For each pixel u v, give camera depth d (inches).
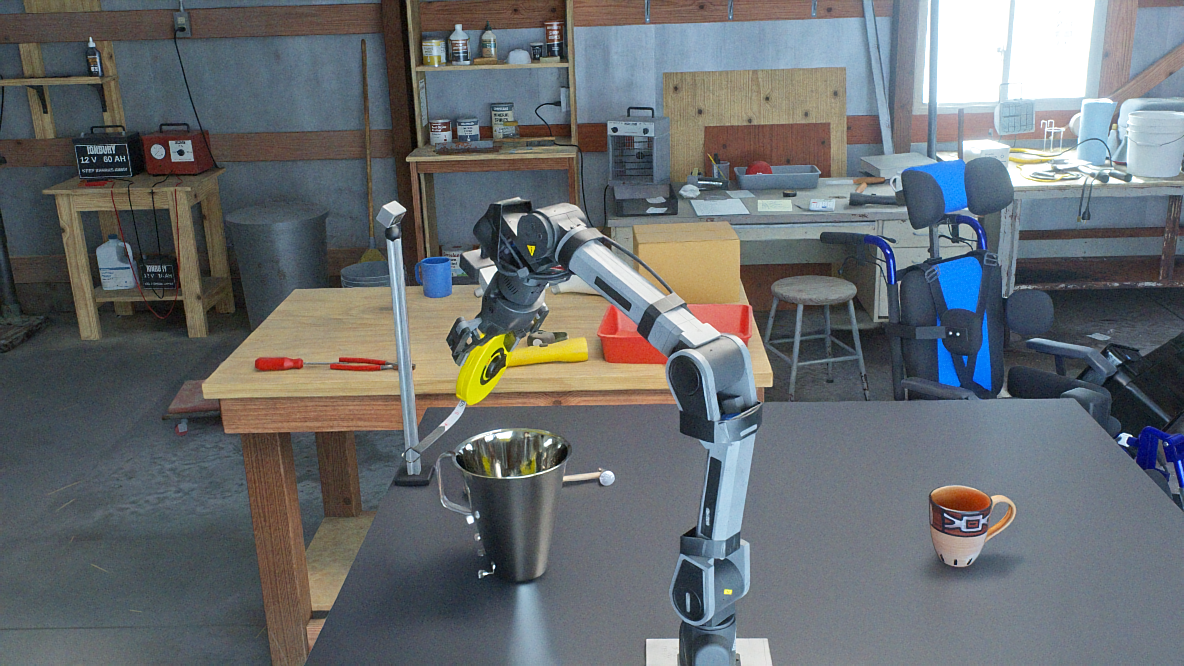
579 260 54.44
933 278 121.04
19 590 134.28
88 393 195.40
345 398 100.41
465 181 232.70
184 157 221.20
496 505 63.71
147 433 177.87
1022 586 64.36
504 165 210.28
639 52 223.78
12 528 149.18
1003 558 67.31
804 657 58.60
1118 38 219.23
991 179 122.78
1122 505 73.09
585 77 225.55
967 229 184.11
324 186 233.83
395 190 233.70
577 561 68.52
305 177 233.35
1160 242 218.35
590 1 219.53
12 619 128.35
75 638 124.28
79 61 227.24
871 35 218.12
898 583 65.05
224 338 221.57
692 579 53.65
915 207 117.64
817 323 218.56
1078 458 79.82
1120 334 206.94
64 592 133.49
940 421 86.67
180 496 156.44
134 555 141.23
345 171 232.73
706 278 116.55
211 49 225.80
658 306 52.29
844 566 67.00
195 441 174.24
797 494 75.93
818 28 221.47
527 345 106.79
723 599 54.36
